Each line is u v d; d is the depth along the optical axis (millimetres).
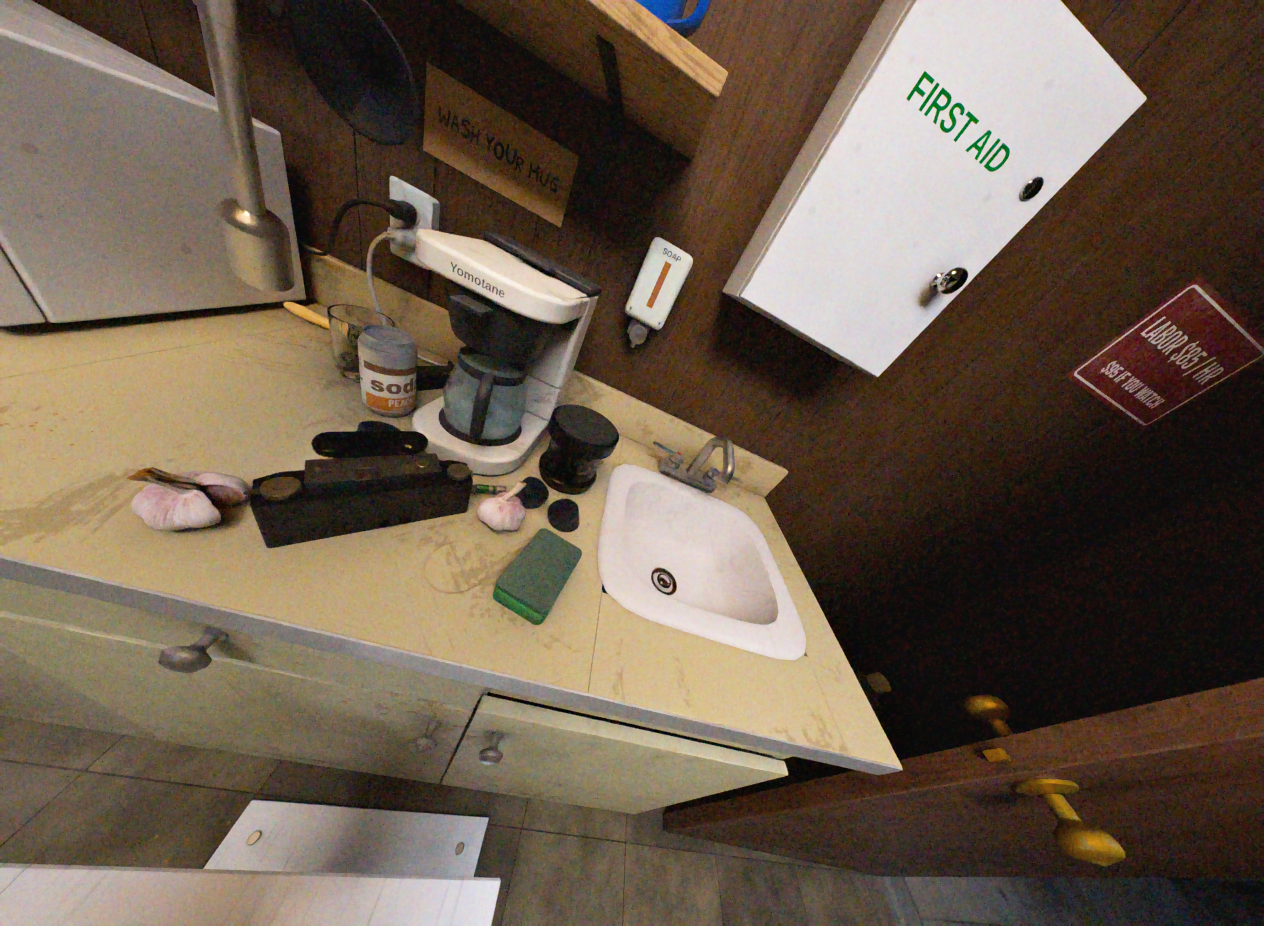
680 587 615
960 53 319
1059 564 915
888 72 329
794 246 420
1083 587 861
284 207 478
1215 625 684
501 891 686
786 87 422
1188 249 497
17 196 281
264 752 600
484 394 360
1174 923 1370
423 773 636
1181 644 710
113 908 173
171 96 339
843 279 438
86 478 252
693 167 473
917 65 325
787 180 457
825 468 779
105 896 174
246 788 647
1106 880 1386
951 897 1065
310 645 257
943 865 783
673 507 663
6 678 434
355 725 453
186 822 593
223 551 254
